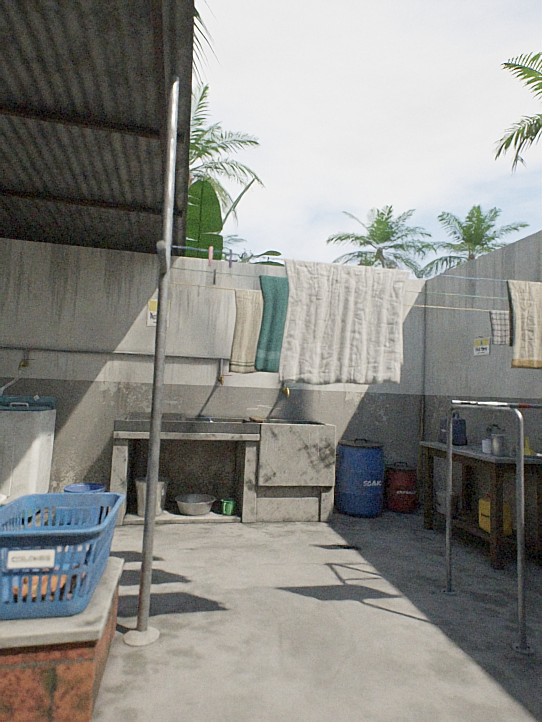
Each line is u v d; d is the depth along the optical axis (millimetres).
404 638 2050
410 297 4710
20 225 3735
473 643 2045
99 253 4128
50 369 3992
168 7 1921
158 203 3491
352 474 3997
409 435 4621
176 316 4230
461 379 4072
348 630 2091
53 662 1449
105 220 3816
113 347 4105
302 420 4358
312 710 1570
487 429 3702
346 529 3614
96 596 1674
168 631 2021
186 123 2608
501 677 1816
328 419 4463
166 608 2224
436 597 2479
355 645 1973
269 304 2153
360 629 2105
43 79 2329
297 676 1745
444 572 2835
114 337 4111
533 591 2637
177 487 4145
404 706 1615
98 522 3549
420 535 3555
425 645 2004
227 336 4313
